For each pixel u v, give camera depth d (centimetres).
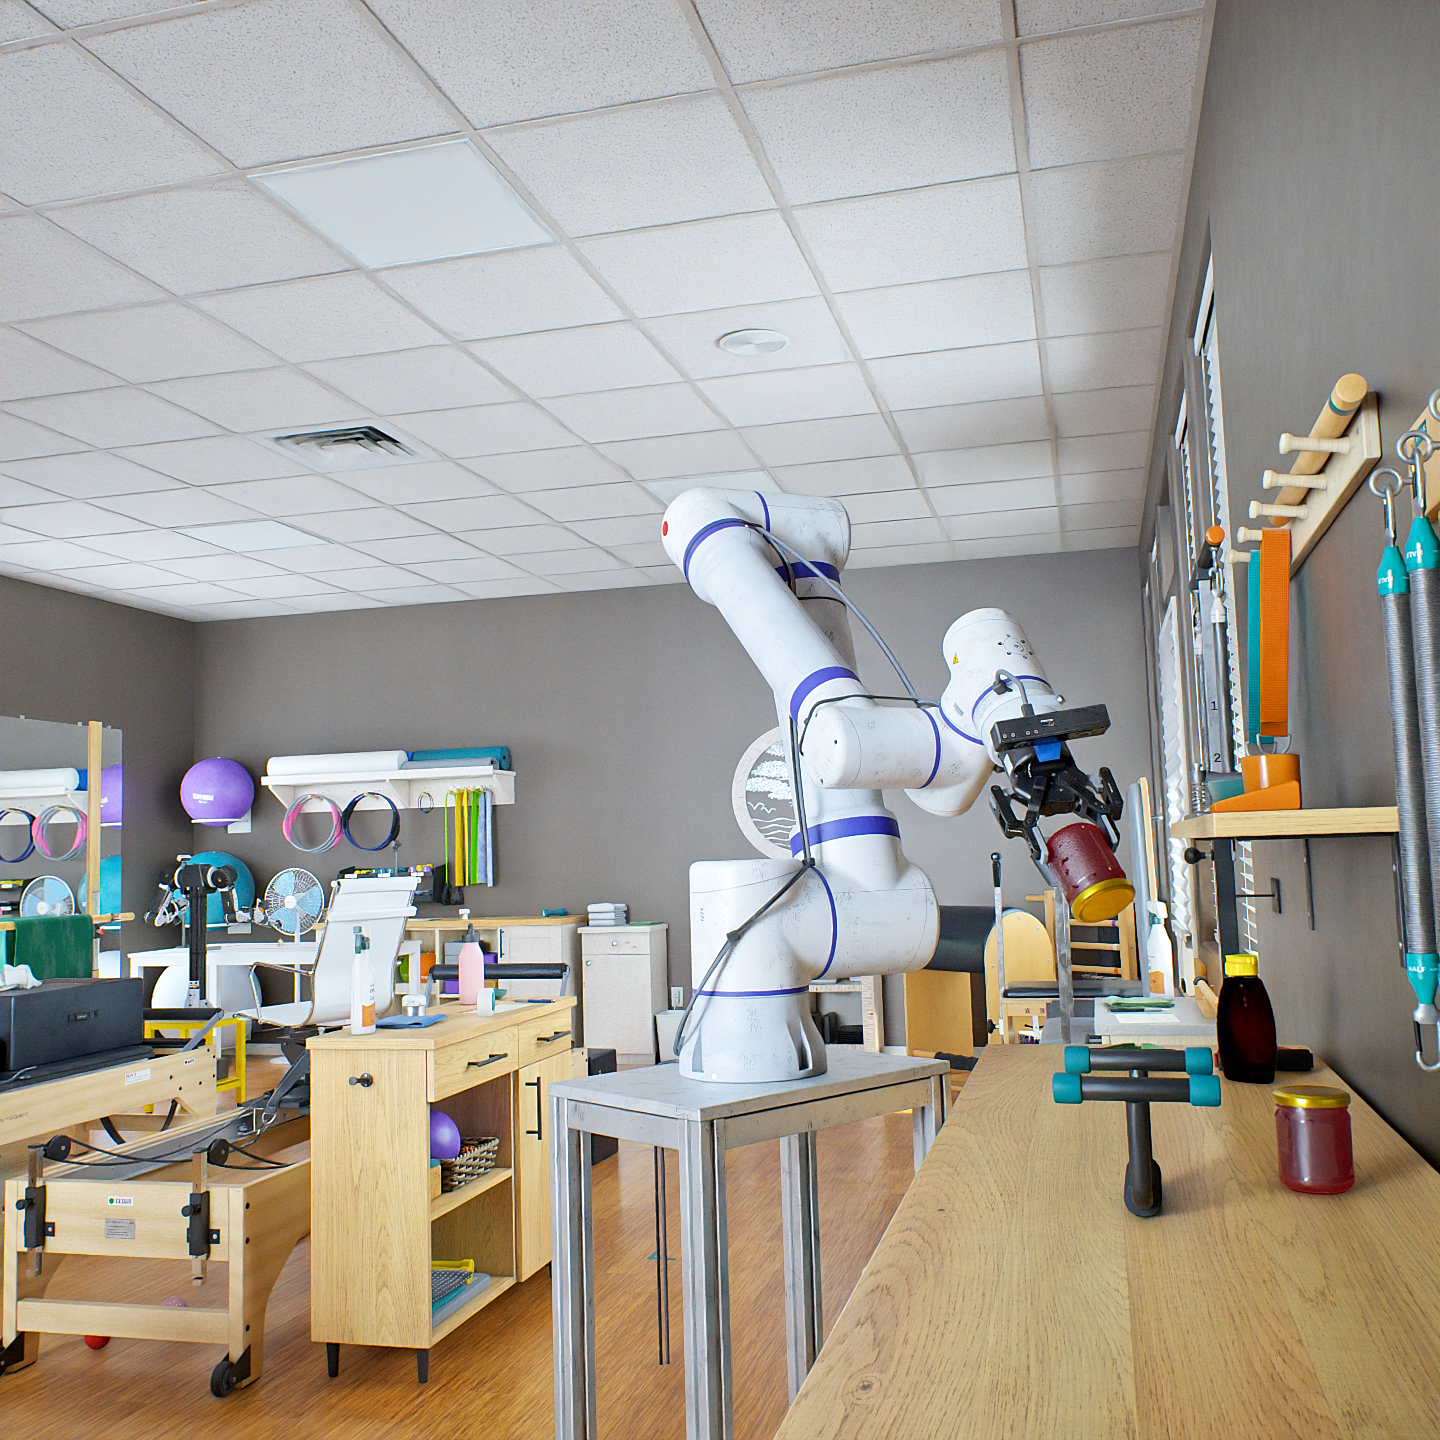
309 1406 319.8
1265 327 239.8
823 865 196.2
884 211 374.2
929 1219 127.4
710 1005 186.7
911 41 295.6
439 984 847.5
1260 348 247.5
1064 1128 166.1
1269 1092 185.3
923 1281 109.3
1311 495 191.1
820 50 298.0
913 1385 88.2
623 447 583.4
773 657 183.9
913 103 320.6
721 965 186.0
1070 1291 105.7
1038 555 821.3
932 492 673.1
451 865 898.6
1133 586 806.2
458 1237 382.4
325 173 344.0
